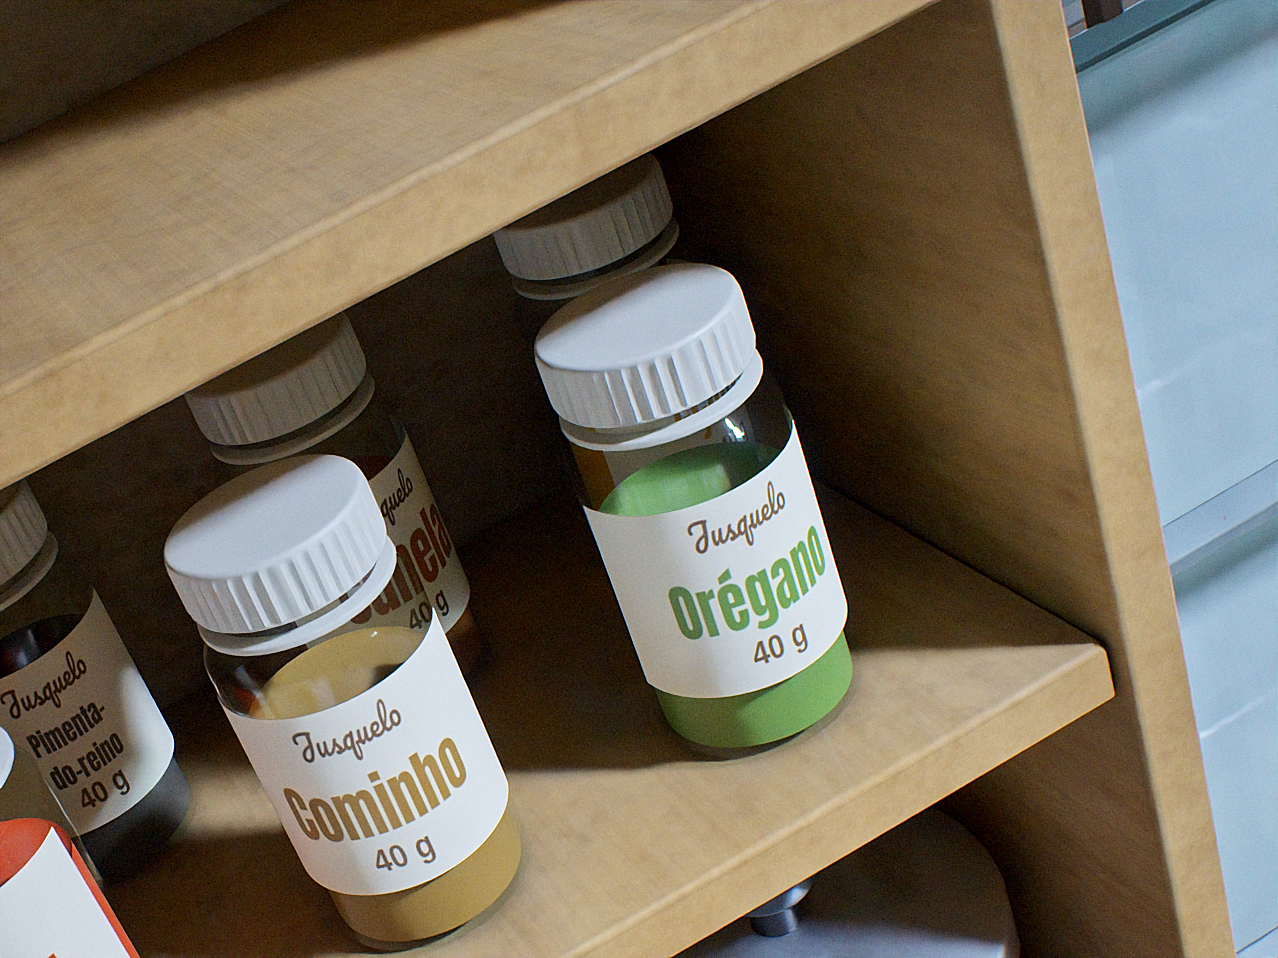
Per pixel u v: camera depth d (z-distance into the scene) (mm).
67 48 409
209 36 417
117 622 465
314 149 305
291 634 321
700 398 325
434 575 410
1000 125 301
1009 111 298
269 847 404
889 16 287
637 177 395
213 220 293
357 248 274
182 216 302
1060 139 301
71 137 386
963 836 444
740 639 346
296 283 273
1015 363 334
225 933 385
